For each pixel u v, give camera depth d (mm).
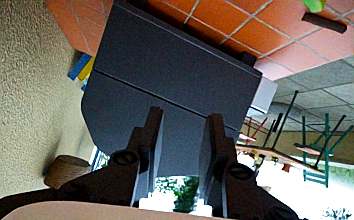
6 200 81
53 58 937
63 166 1318
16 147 878
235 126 571
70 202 65
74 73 1198
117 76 497
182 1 466
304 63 522
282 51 508
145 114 521
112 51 486
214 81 540
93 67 485
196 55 522
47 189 86
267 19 426
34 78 829
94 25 750
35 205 63
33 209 62
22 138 905
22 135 895
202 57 525
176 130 541
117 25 479
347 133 2978
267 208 85
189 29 560
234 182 86
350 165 3084
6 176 879
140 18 485
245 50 560
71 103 1473
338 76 2014
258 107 573
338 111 2728
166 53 508
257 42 510
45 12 744
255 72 556
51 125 1217
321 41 431
